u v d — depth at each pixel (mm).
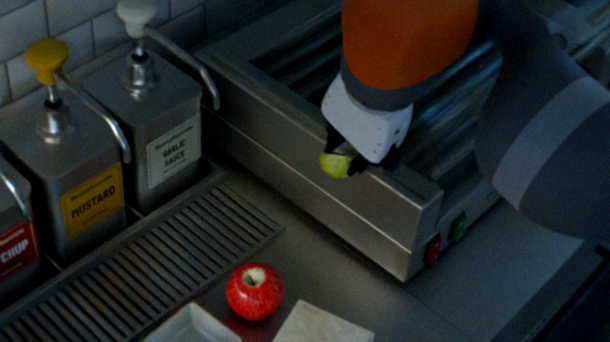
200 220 1321
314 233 1338
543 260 1328
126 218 1327
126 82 1239
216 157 1439
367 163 1112
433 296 1267
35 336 1164
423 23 804
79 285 1218
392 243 1232
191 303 1188
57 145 1153
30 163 1133
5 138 1162
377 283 1277
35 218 1220
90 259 1228
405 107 966
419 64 850
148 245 1279
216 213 1333
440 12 806
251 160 1380
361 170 1135
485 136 790
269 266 1206
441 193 1178
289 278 1273
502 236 1358
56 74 1090
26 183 1107
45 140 1156
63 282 1206
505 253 1334
